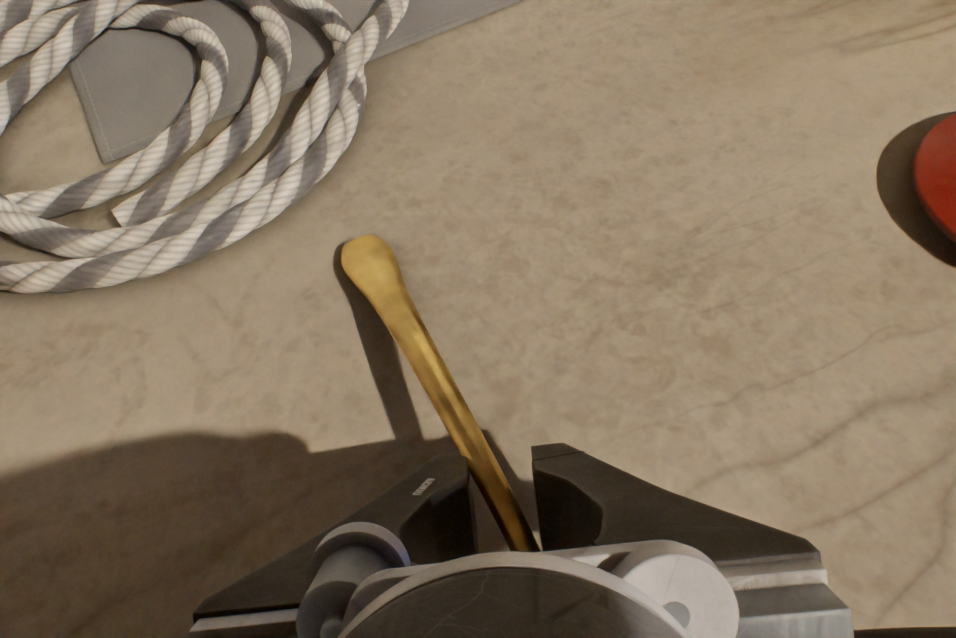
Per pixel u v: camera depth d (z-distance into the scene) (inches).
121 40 14.40
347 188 11.53
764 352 9.10
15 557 8.38
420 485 6.67
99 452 9.08
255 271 10.65
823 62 12.33
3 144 12.91
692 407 8.74
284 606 4.59
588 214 10.75
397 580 3.76
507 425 8.80
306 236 10.98
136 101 13.17
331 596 3.90
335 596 3.90
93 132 12.74
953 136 10.43
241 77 13.34
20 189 12.17
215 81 12.63
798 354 9.05
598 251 10.31
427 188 11.37
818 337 9.17
